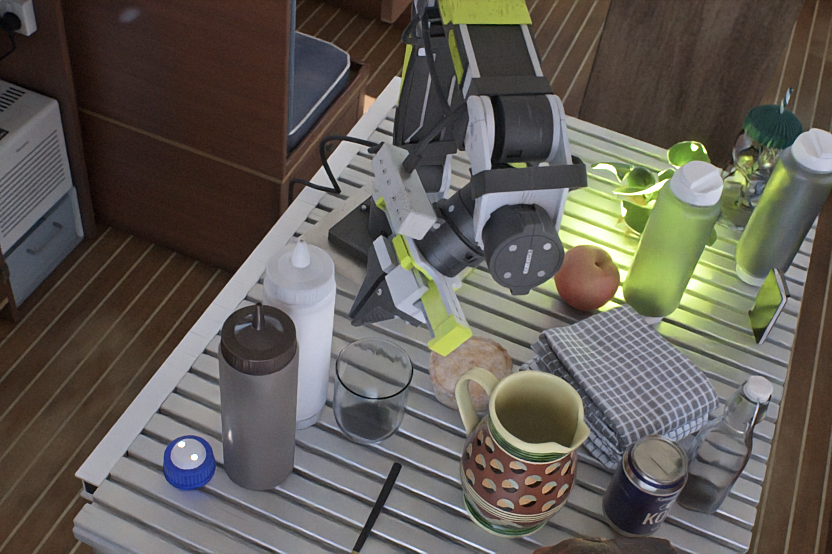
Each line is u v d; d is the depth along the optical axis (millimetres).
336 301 1234
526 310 1260
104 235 2491
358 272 1259
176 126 2178
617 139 1523
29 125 2103
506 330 1233
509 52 847
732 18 2255
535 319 1251
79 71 2181
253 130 2097
